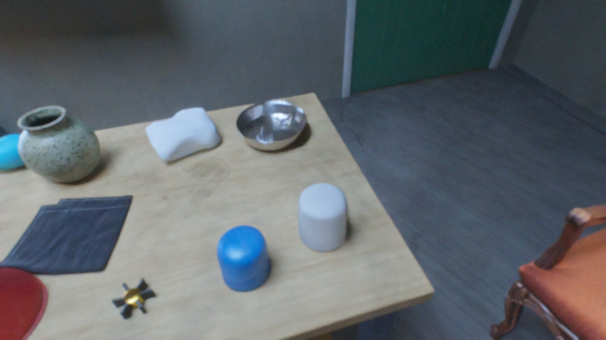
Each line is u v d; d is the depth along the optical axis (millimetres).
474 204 1699
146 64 1929
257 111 824
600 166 1865
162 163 737
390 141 2058
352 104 2353
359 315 500
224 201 655
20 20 1667
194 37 1909
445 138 2063
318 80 2289
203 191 675
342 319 494
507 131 2094
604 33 2080
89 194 679
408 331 1281
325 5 1998
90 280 548
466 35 2400
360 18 2108
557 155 1933
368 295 516
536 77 2510
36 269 548
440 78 2558
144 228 616
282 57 2119
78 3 1677
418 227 1608
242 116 794
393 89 2472
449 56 2470
